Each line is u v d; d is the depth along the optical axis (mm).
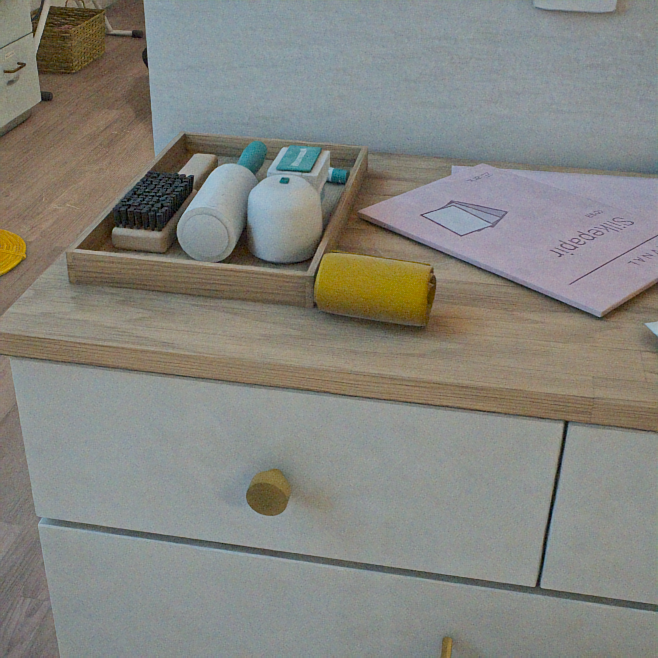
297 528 767
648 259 819
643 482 687
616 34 973
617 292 766
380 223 880
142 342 702
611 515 706
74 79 4259
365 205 930
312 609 808
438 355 695
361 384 682
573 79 1002
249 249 814
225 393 714
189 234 791
